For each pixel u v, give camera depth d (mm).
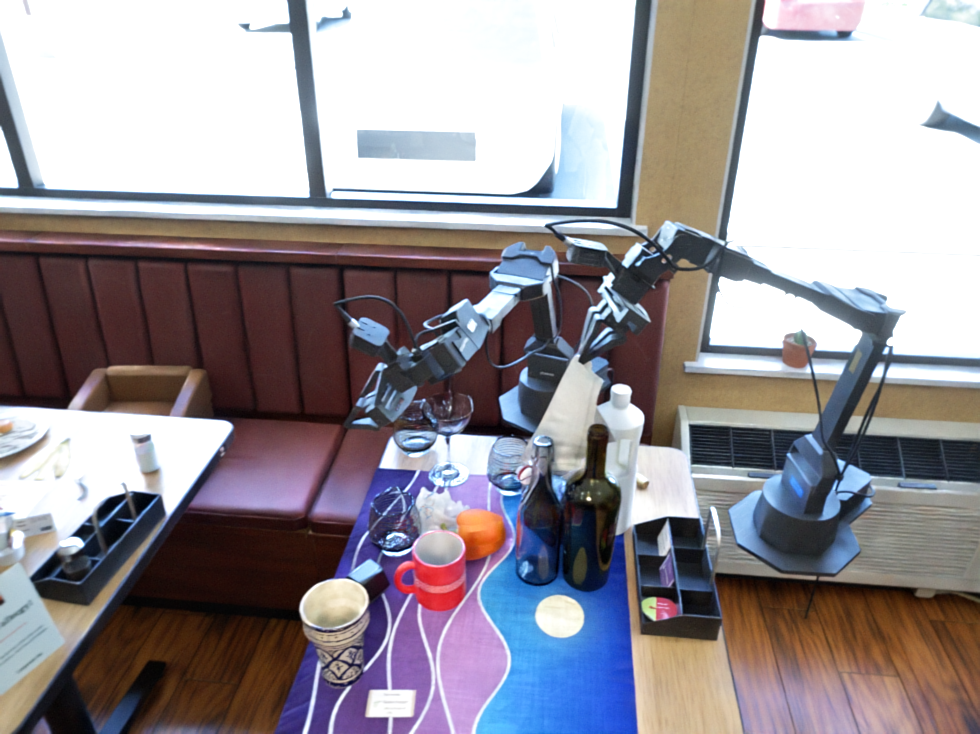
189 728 1787
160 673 1892
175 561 1936
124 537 1230
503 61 5685
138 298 2042
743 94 1757
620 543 1283
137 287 2032
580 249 992
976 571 2023
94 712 1822
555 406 1111
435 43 5779
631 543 1285
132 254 1969
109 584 1198
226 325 2040
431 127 4782
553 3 7388
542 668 1061
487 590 1189
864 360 1123
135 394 2015
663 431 2168
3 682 1022
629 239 1897
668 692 1029
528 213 1954
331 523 1766
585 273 1860
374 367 2044
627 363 1960
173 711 1826
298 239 1994
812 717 1817
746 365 2031
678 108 1731
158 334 2074
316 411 2122
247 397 2131
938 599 2145
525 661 1072
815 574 1216
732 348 2081
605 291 1085
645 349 1940
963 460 1969
